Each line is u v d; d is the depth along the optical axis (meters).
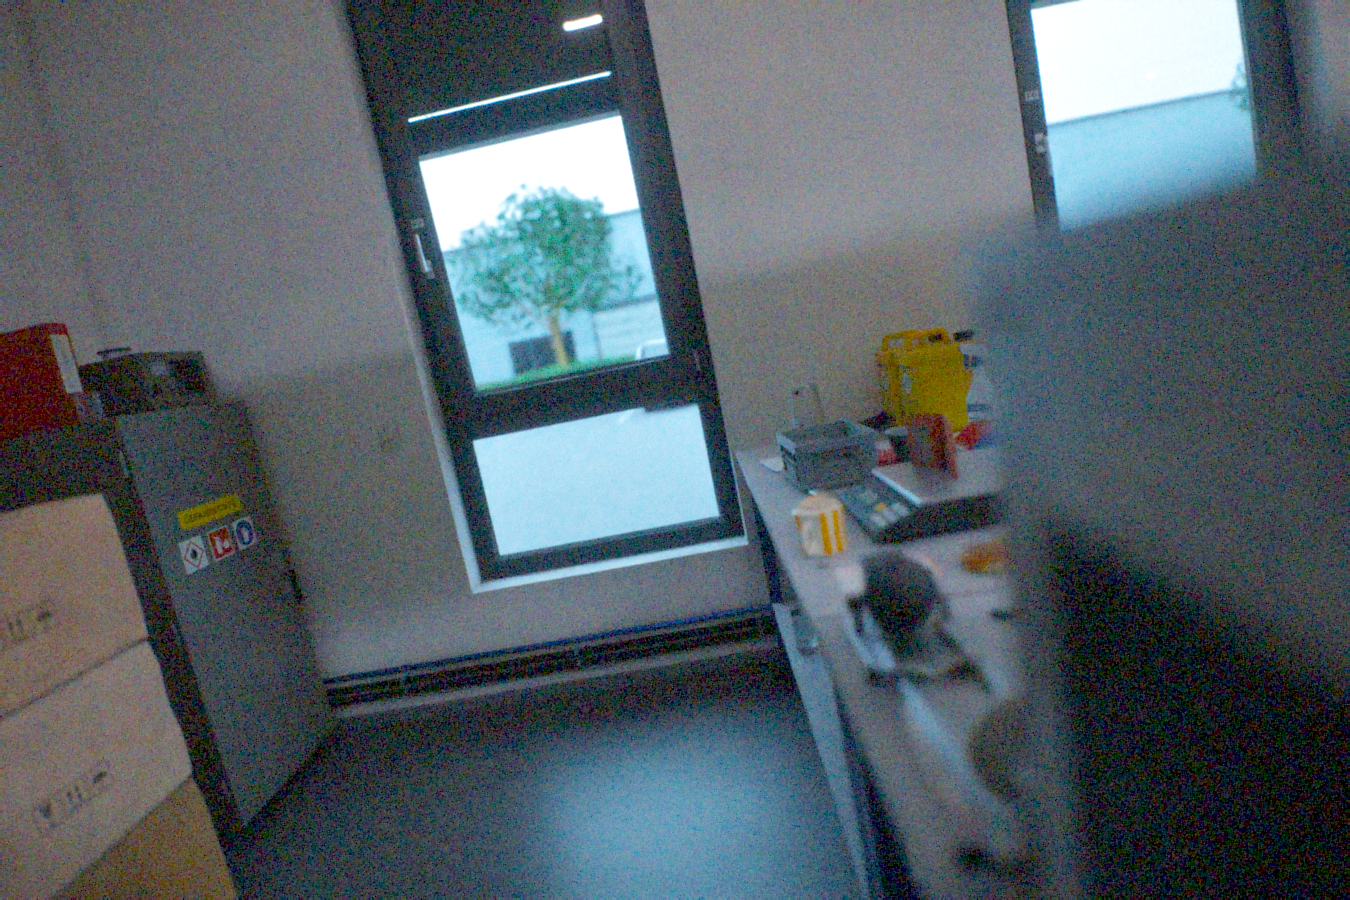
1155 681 0.227
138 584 2.033
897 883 0.939
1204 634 0.198
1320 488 0.149
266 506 2.564
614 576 2.672
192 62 2.456
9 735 1.225
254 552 2.448
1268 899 0.187
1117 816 0.269
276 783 2.326
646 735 2.353
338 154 2.483
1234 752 0.193
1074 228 0.224
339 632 2.758
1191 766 0.215
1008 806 0.523
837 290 2.478
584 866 1.786
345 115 2.461
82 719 1.375
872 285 2.470
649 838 1.844
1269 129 2.435
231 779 2.130
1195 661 0.204
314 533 2.701
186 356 2.436
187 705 2.085
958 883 0.486
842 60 2.362
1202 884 0.219
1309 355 0.146
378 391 2.606
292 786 2.463
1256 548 0.171
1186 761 0.217
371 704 2.799
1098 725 0.272
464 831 2.025
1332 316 0.138
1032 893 0.449
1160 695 0.226
